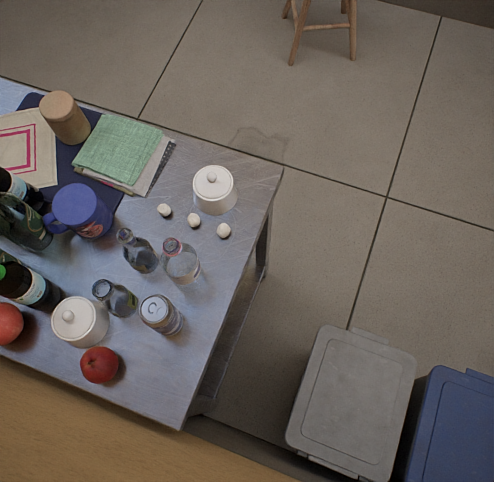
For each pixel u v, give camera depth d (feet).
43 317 2.946
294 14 6.732
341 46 7.166
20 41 7.433
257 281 5.175
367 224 6.079
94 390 2.773
